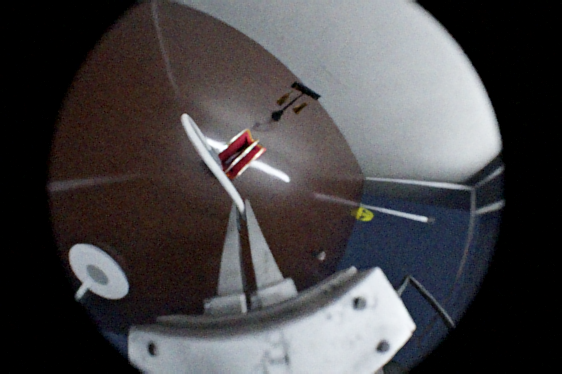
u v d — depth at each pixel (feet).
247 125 0.840
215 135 0.714
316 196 1.506
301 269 1.590
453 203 1.525
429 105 0.559
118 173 0.353
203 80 0.574
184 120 0.204
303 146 1.239
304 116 1.199
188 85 0.525
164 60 0.355
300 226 1.386
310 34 0.609
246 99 0.795
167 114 0.498
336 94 1.287
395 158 1.919
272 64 0.859
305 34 0.624
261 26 0.602
